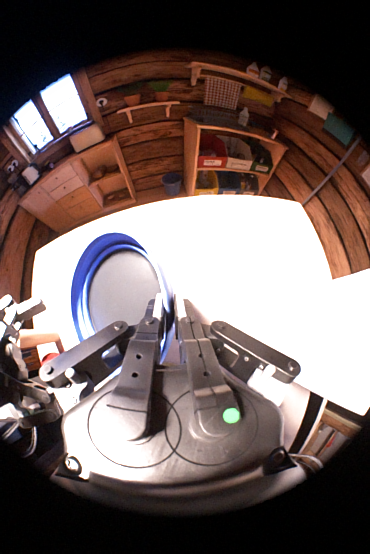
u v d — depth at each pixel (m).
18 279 0.662
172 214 0.263
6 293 0.495
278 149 0.578
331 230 0.511
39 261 0.254
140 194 1.391
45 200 0.736
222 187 1.310
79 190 0.871
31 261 0.853
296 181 0.655
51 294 0.234
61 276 0.242
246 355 0.055
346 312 0.061
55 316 0.223
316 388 0.052
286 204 0.275
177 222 0.258
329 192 0.383
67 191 0.806
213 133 0.719
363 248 0.242
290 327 0.145
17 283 0.645
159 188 1.403
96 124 0.355
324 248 0.634
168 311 0.099
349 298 0.063
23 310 0.076
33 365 0.575
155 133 0.687
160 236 0.252
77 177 0.724
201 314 0.222
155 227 0.257
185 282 0.234
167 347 0.101
